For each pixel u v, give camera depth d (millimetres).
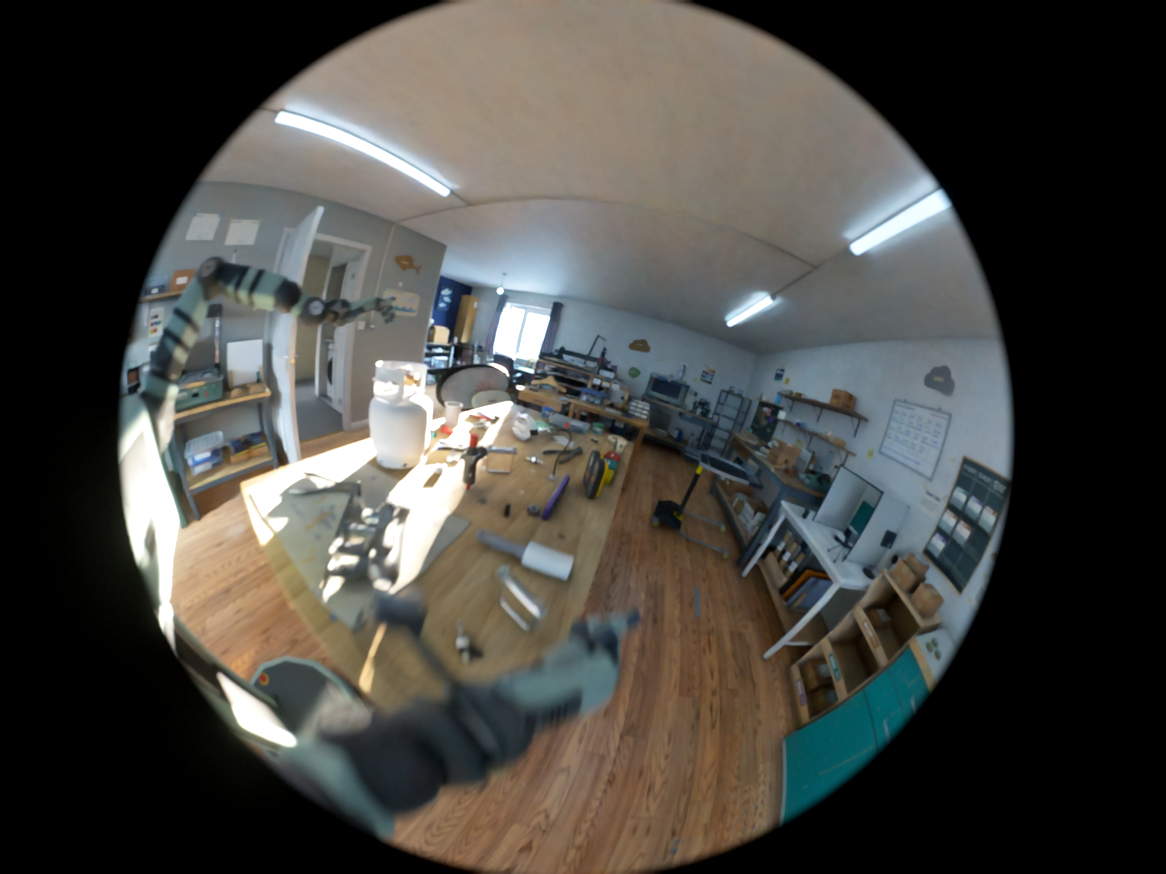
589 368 4038
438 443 941
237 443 911
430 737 54
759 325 2592
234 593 387
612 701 761
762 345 3385
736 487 2794
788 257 1040
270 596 557
